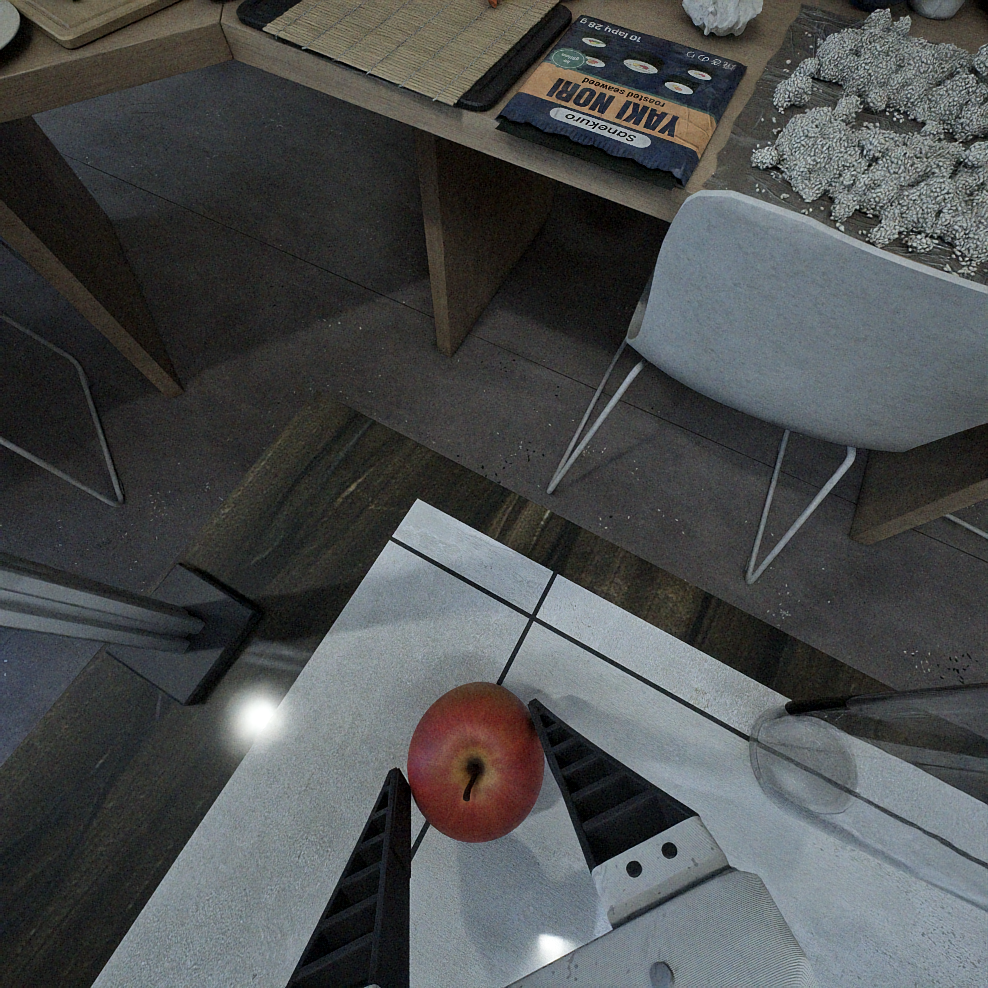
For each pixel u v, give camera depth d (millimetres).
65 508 1153
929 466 1022
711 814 262
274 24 594
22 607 177
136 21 607
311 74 613
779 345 566
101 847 250
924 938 244
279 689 281
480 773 215
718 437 1282
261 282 1438
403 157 1671
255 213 1547
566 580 308
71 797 258
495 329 1397
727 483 1231
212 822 253
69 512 1150
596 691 283
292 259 1477
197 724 273
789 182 524
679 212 497
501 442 1256
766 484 1233
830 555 1165
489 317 1413
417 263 1486
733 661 295
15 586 169
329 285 1441
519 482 1214
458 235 1057
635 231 1567
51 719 272
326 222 1541
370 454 341
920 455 1067
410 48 582
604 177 547
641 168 520
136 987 228
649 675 288
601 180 551
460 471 338
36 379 1287
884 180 495
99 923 239
